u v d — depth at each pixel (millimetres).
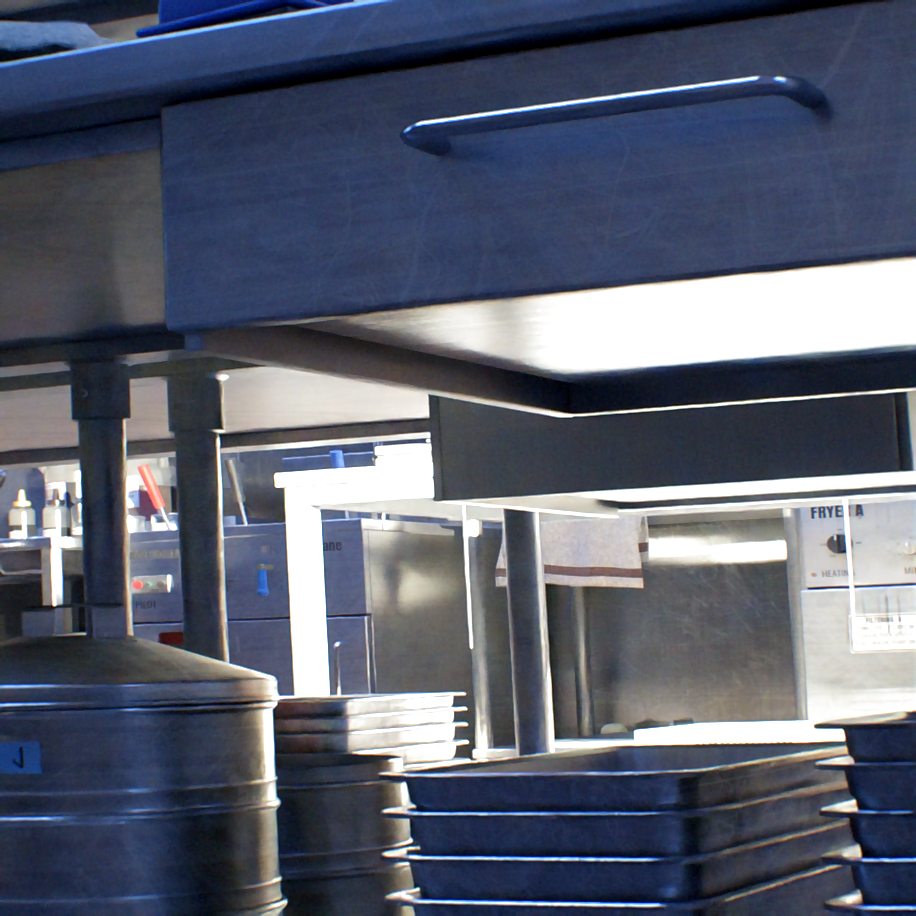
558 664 5475
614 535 4713
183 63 1173
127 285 1788
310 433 2945
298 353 1274
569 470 2373
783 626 5245
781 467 2276
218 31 1166
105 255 1653
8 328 1994
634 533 4689
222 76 1163
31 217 1501
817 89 1032
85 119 1234
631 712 5384
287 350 1265
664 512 4280
